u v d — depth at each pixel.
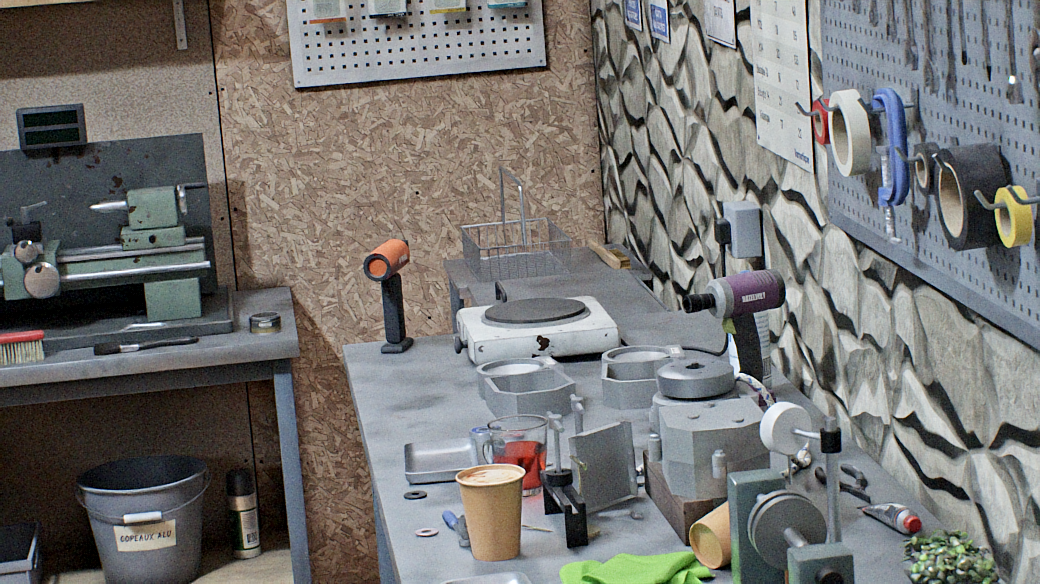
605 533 2.974
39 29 5.235
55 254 4.964
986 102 2.530
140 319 5.063
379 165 5.406
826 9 3.176
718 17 3.960
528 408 3.558
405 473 3.254
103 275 5.018
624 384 3.580
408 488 3.245
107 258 5.033
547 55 5.414
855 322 3.264
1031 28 2.363
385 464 3.378
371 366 4.009
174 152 5.188
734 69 3.901
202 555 5.324
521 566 2.867
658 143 4.693
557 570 2.841
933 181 2.630
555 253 5.207
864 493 3.030
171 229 5.037
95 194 5.181
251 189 5.373
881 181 2.983
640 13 4.729
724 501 3.074
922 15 2.635
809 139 3.406
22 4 5.021
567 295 4.636
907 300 2.989
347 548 5.571
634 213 5.076
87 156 5.162
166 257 5.050
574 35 5.414
